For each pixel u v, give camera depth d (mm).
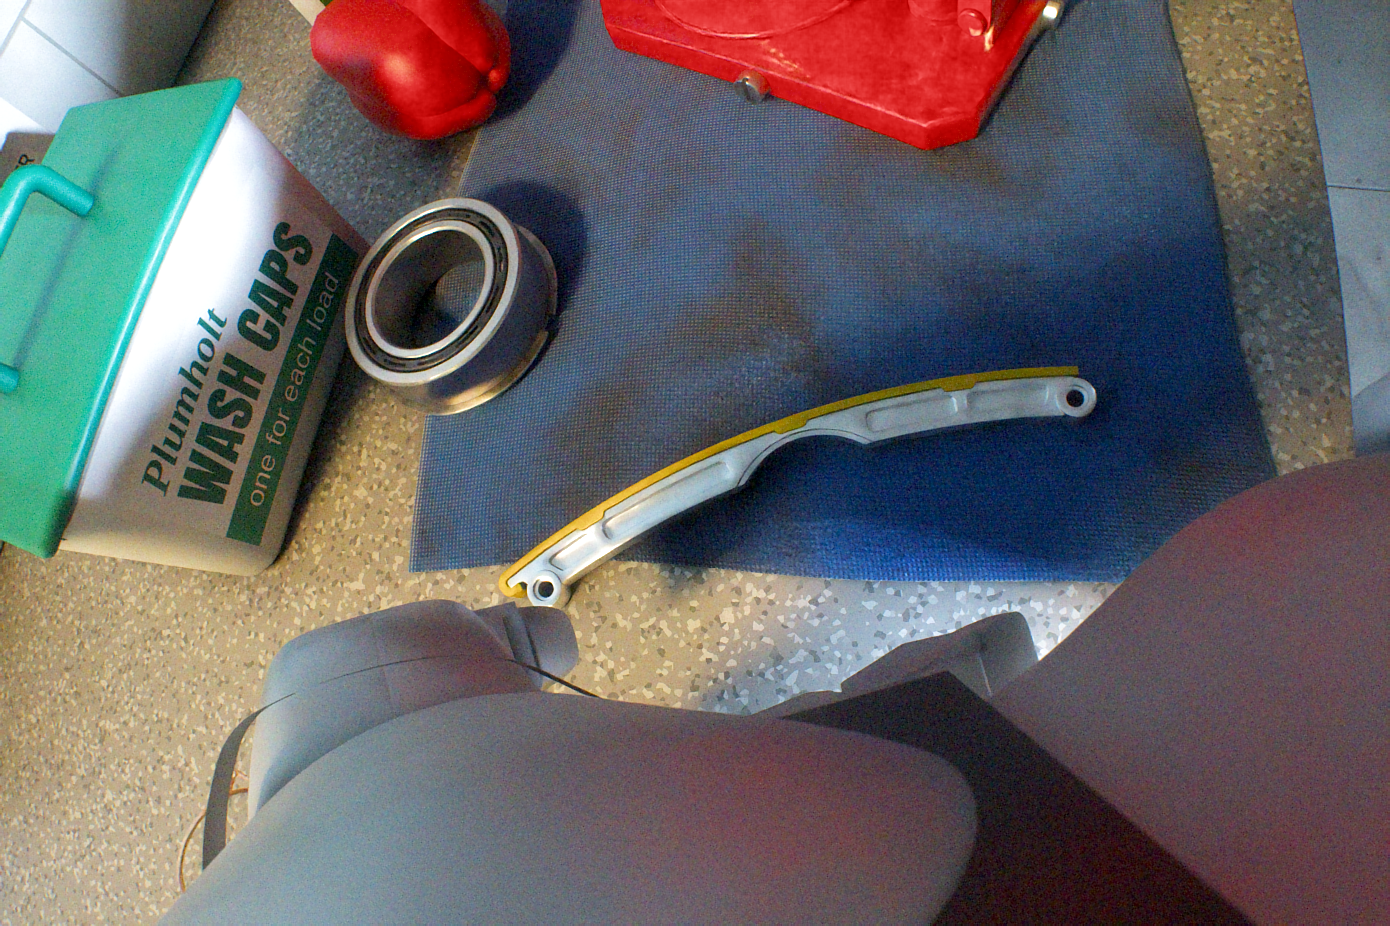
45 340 234
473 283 321
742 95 299
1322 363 217
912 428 242
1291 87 241
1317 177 231
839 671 240
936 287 262
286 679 88
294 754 75
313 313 306
